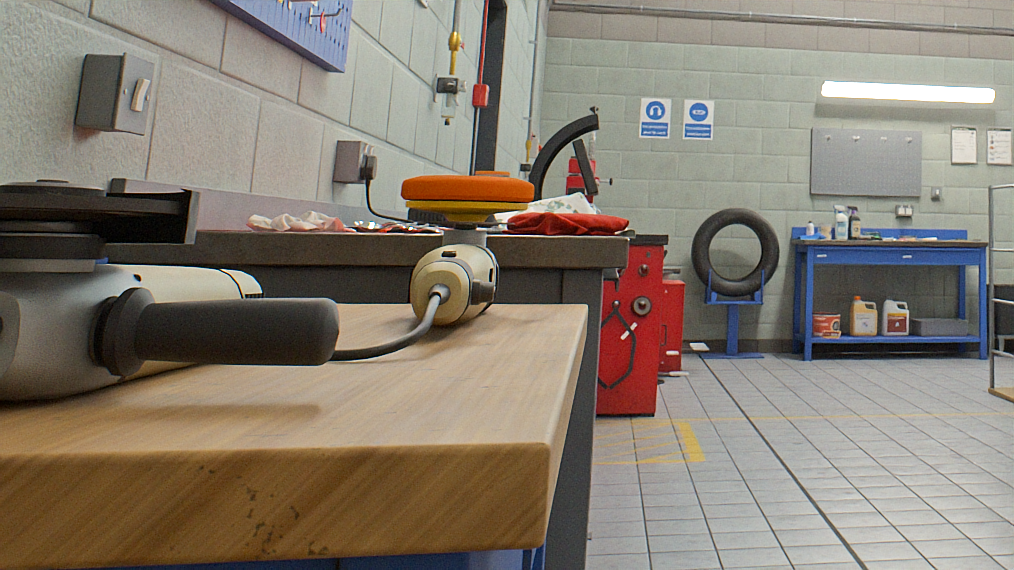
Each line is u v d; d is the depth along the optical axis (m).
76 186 0.555
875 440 5.304
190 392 0.585
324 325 0.566
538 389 0.615
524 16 7.089
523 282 1.475
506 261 1.438
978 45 10.173
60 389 0.540
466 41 4.455
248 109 1.854
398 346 0.750
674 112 9.464
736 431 5.494
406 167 3.318
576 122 6.623
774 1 9.836
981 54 10.162
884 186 9.706
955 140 9.949
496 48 5.804
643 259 6.032
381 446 0.446
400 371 0.686
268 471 0.434
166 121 1.515
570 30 9.405
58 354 0.529
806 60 9.798
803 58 9.795
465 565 0.469
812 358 8.914
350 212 2.554
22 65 1.140
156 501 0.424
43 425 0.480
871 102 9.854
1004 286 9.366
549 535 1.415
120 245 1.346
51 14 1.193
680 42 9.587
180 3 1.538
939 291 9.668
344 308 1.249
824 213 9.579
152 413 0.516
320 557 0.434
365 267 1.437
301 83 2.154
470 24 4.545
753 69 9.680
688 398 6.598
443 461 0.448
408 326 1.019
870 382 7.461
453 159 4.295
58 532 0.415
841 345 9.392
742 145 9.536
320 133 2.319
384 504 0.440
